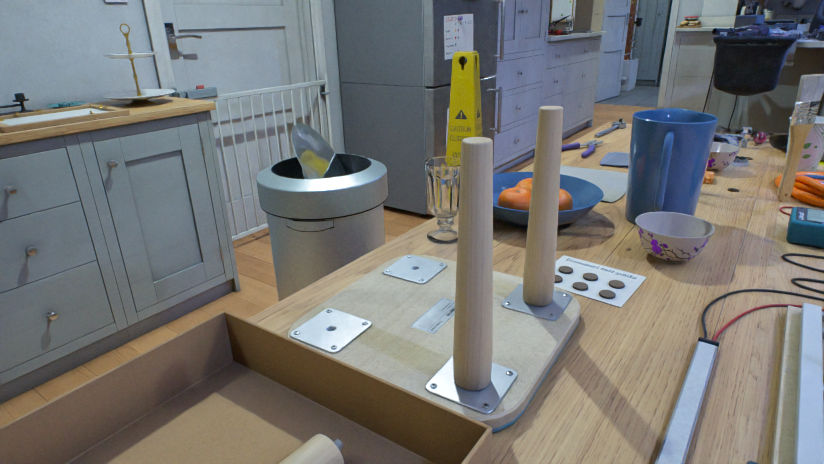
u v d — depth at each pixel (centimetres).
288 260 159.8
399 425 40.6
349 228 155.5
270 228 162.5
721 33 279.6
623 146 134.6
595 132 151.4
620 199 96.1
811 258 71.5
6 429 36.6
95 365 177.1
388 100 285.3
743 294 62.9
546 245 54.7
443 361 49.0
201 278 207.2
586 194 89.2
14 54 178.9
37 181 154.4
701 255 73.2
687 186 78.5
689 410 43.6
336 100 309.4
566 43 433.2
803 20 495.6
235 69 260.4
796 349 50.5
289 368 47.0
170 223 192.6
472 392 44.6
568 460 40.0
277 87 264.6
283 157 296.8
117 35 204.4
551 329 53.6
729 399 45.9
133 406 44.3
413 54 266.6
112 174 171.5
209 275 210.0
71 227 164.5
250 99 253.5
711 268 69.4
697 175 78.3
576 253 74.8
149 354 44.6
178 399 47.2
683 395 45.3
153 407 46.0
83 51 195.9
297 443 41.9
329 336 53.0
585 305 61.4
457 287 42.1
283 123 291.9
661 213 75.5
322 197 147.6
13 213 151.1
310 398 46.6
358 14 278.6
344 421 44.1
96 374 172.5
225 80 257.1
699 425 43.1
